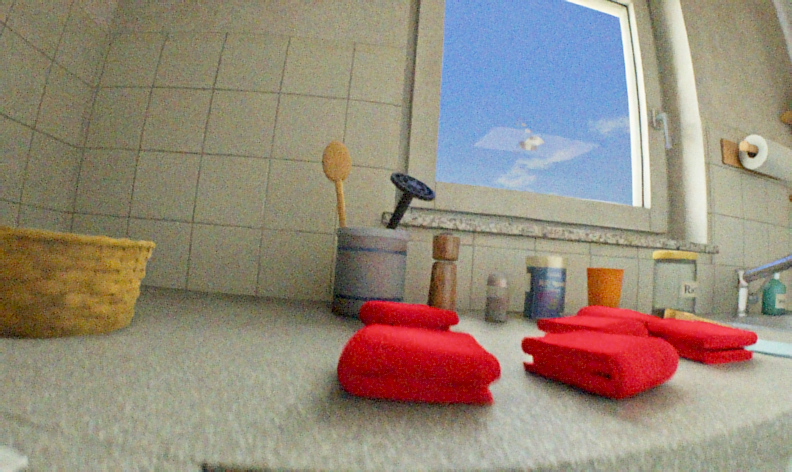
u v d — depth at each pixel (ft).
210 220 2.322
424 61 3.043
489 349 1.278
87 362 0.677
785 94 3.368
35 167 1.805
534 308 2.083
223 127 2.372
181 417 0.531
